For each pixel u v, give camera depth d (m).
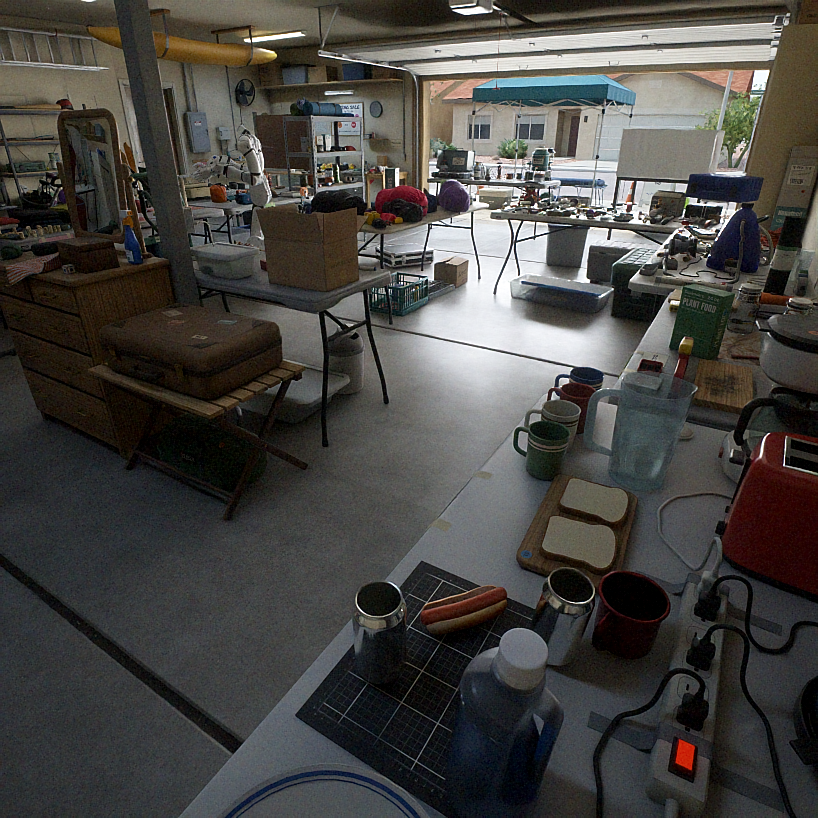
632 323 4.173
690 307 1.587
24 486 2.246
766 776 0.554
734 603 0.767
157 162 2.170
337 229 2.209
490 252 6.600
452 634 0.720
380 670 0.633
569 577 0.679
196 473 2.224
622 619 0.658
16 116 6.648
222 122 9.277
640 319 4.263
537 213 4.451
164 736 1.310
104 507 2.124
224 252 2.434
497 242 7.198
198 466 2.199
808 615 0.745
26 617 1.632
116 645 1.553
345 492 2.219
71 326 2.169
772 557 0.776
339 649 0.702
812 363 0.871
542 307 4.543
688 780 0.522
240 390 1.951
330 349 2.928
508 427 2.705
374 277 2.492
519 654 0.432
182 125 8.647
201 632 1.592
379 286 2.536
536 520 0.909
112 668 1.479
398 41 6.109
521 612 0.753
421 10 6.477
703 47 5.592
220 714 1.364
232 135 9.522
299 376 2.136
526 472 1.068
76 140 2.332
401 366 3.403
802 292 2.225
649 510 0.959
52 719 1.343
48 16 6.436
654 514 0.949
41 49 6.689
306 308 2.195
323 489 2.238
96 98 7.416
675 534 0.901
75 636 1.573
